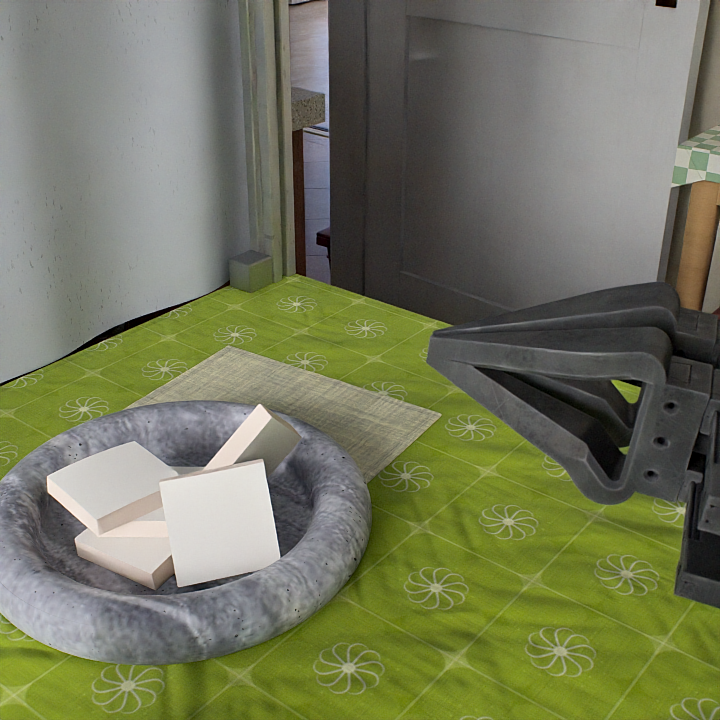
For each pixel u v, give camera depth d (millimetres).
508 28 2070
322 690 660
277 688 662
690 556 264
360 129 2485
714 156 1669
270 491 830
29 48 939
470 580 755
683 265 1802
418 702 651
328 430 938
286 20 1118
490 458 899
